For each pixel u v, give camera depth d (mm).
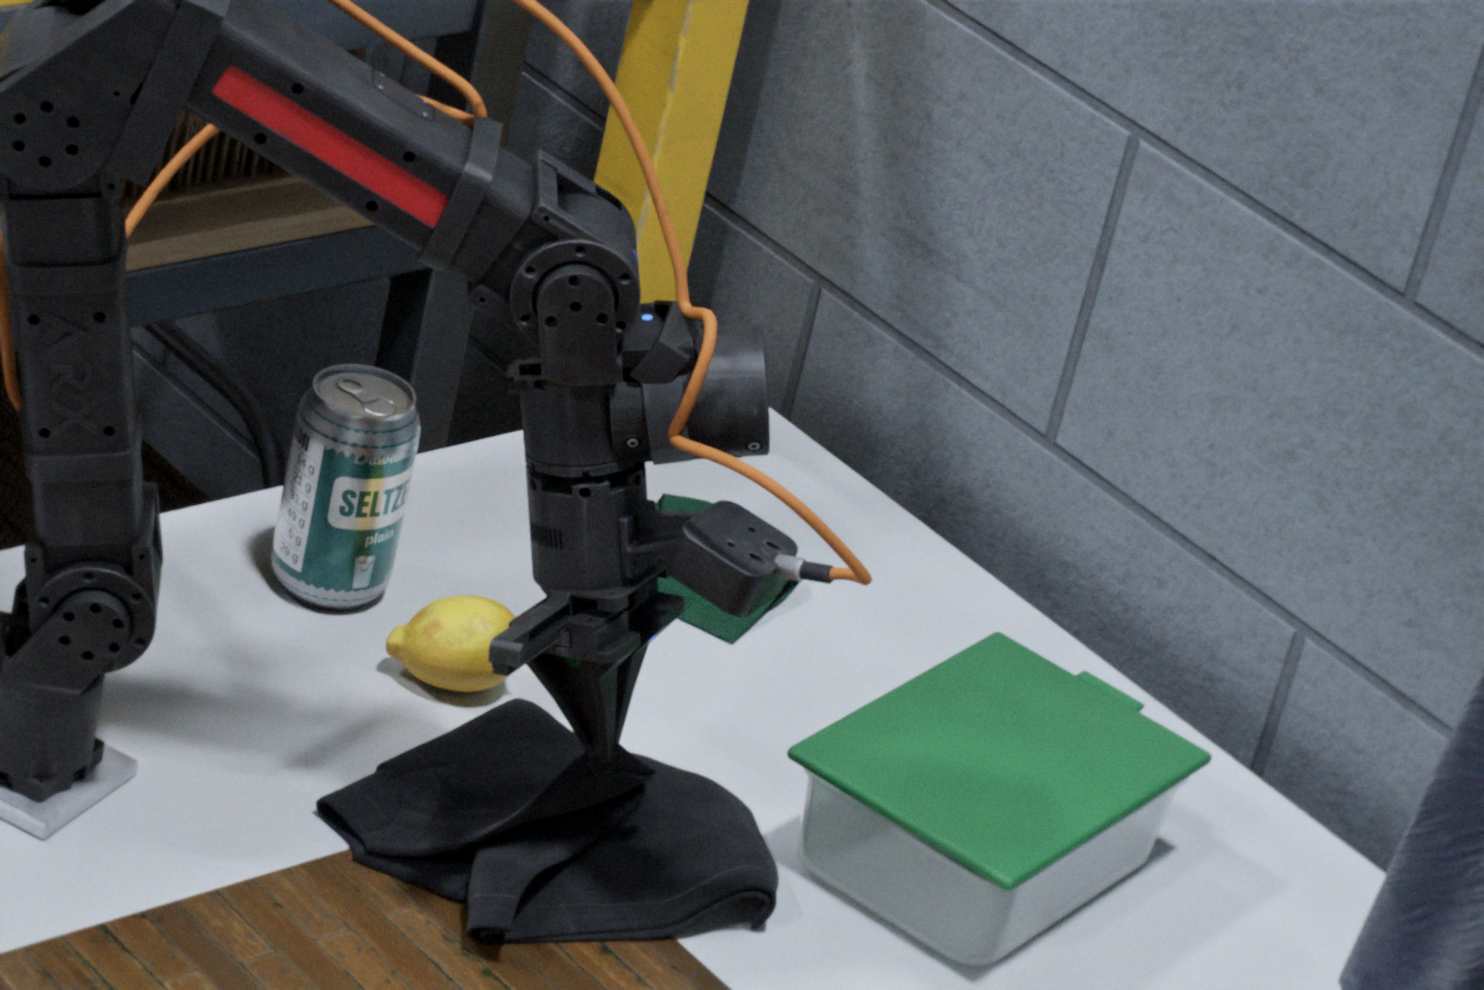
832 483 2535
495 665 2002
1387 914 2152
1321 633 2333
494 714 2205
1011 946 2160
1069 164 2417
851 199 2562
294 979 2024
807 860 2192
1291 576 2343
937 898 2184
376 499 2272
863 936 2143
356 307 2973
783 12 2580
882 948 2138
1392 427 2268
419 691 2259
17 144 1920
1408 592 2280
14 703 2074
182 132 2505
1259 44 2292
